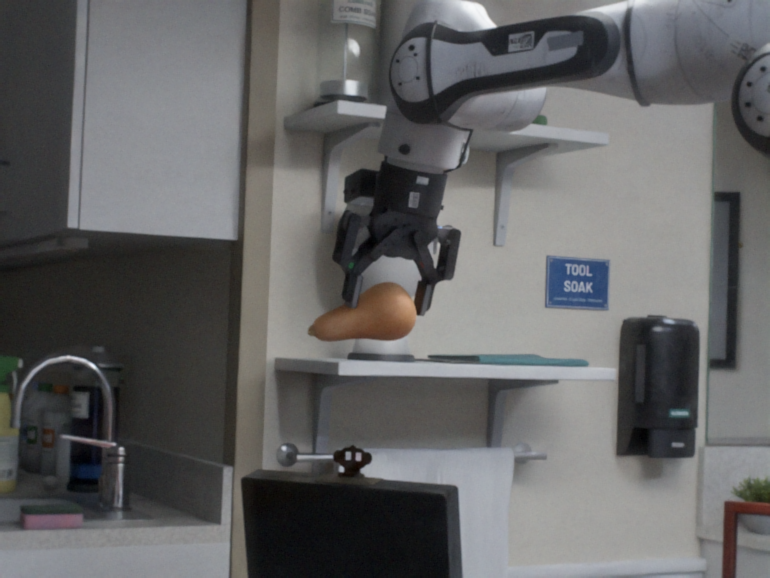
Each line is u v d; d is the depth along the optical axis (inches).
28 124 102.41
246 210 96.22
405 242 61.57
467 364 92.96
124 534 92.00
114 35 93.06
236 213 96.87
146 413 112.87
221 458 97.92
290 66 98.07
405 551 56.89
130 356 117.29
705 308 114.89
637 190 111.87
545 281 107.65
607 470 110.06
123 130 93.24
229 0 96.88
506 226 105.43
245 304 96.07
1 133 110.28
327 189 98.35
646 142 112.37
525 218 106.90
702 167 114.99
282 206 97.62
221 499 95.30
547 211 107.85
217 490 96.03
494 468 101.92
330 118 92.20
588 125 109.77
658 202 112.83
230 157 96.73
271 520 59.41
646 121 112.40
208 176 95.96
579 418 108.91
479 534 100.90
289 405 97.61
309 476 59.23
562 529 108.00
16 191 104.73
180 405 105.86
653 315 111.14
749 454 115.74
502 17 106.25
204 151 95.86
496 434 104.44
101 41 92.64
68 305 135.27
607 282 110.11
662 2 50.33
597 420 109.69
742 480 115.34
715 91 49.86
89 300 128.94
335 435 99.21
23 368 150.07
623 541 110.67
